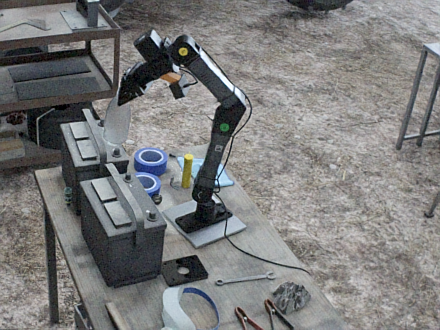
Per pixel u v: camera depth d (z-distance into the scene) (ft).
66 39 10.105
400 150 13.058
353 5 20.767
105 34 10.297
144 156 7.690
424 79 16.198
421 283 9.661
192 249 6.466
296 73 15.849
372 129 13.730
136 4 19.273
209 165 6.347
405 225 10.917
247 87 15.016
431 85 15.920
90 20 10.566
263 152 12.686
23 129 12.106
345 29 18.756
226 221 6.511
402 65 16.844
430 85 15.914
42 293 9.187
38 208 10.837
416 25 19.743
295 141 13.106
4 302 8.978
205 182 6.448
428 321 8.954
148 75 5.910
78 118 11.402
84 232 6.422
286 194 11.546
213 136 6.147
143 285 6.003
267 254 6.450
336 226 10.828
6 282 9.320
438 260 10.138
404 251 10.319
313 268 9.916
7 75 11.514
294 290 5.898
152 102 14.138
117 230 5.646
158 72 5.876
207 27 18.018
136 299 5.844
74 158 6.548
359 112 14.350
